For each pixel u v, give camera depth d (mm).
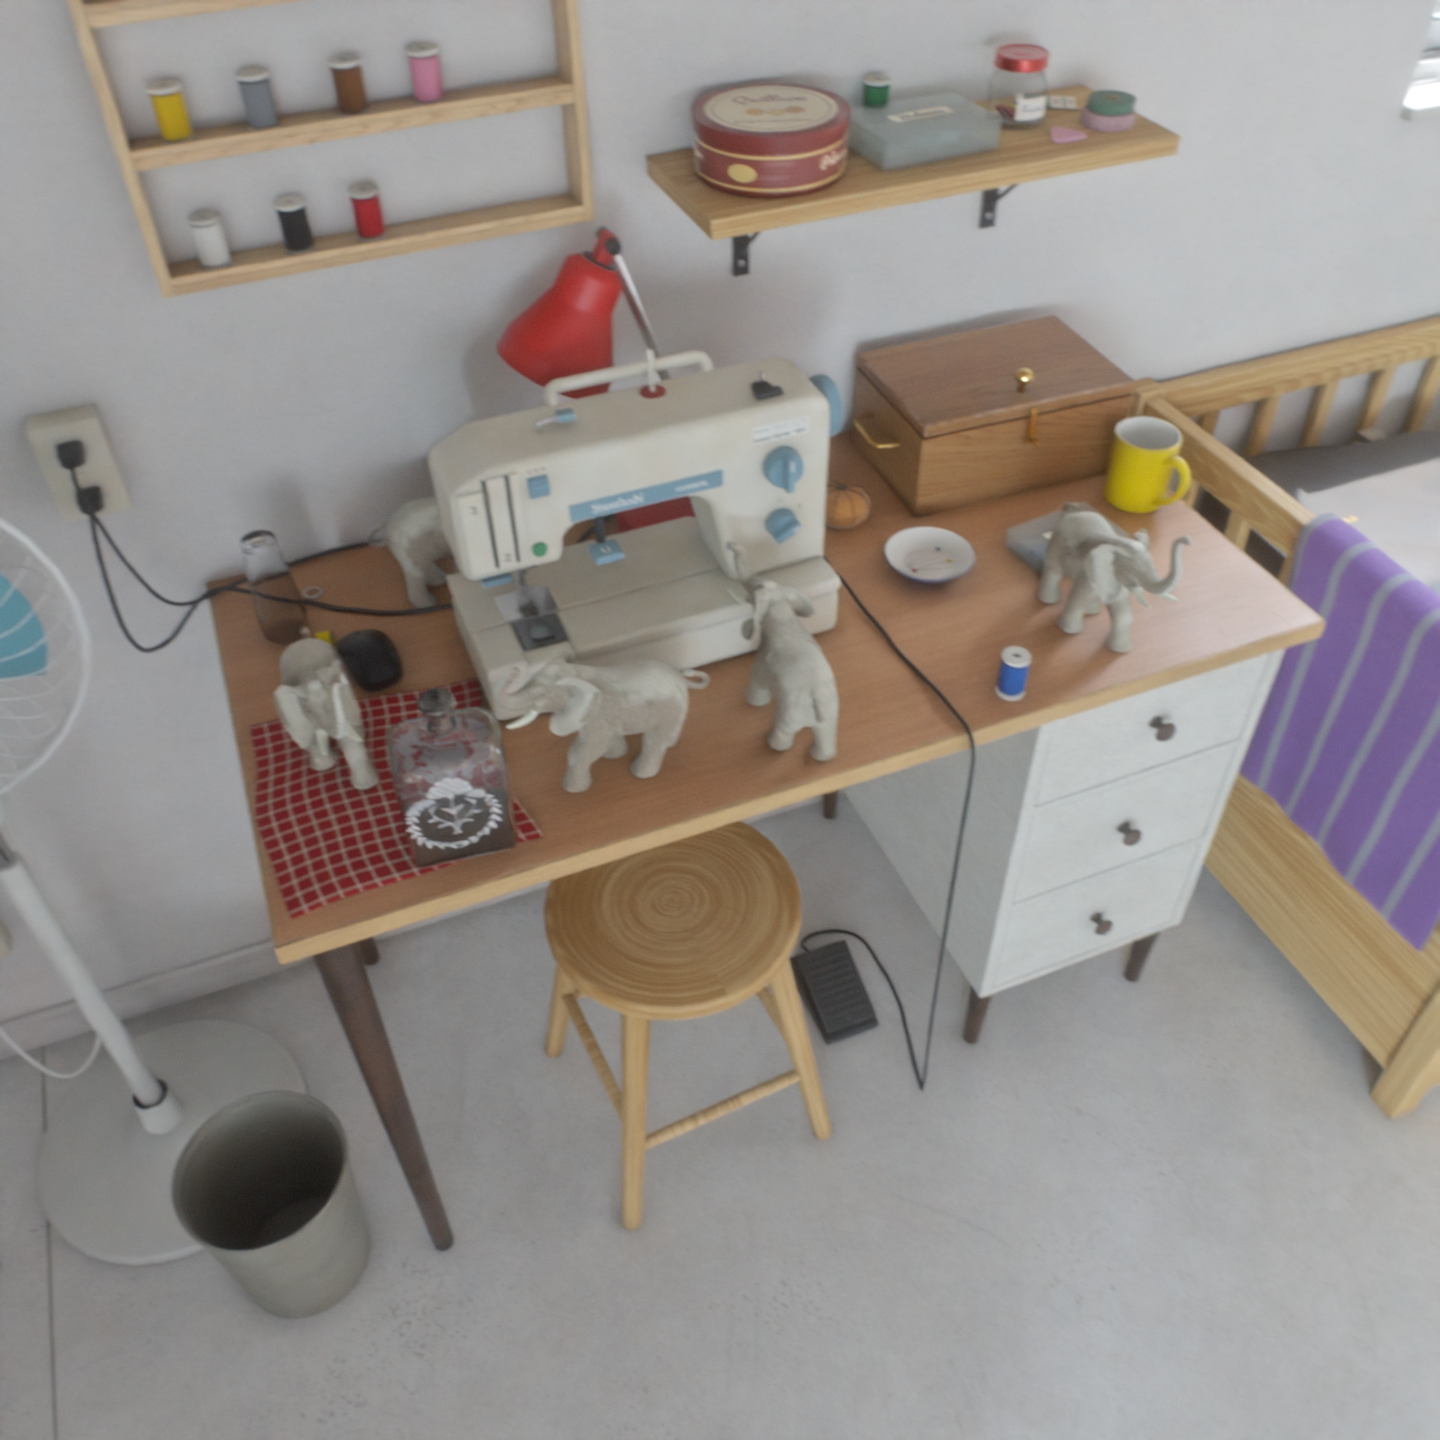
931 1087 1891
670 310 1579
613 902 1587
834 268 1627
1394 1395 1570
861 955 2064
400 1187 1794
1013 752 1520
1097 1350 1618
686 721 1380
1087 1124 1843
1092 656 1444
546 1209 1767
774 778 1316
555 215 1387
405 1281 1698
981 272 1716
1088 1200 1760
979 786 1630
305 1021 1993
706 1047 1947
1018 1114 1856
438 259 1429
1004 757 1545
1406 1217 1733
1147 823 1675
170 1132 1796
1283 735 1816
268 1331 1654
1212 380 1963
